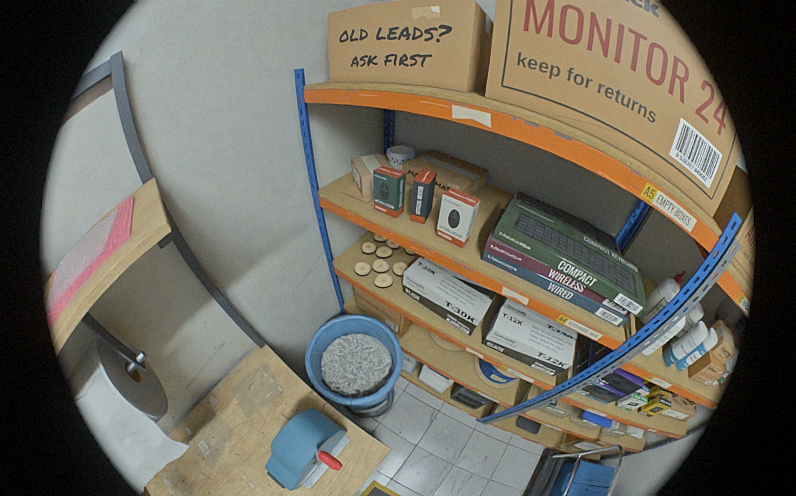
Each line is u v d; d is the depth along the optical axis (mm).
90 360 130
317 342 977
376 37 421
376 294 977
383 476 1032
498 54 318
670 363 320
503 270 570
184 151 384
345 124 823
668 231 489
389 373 990
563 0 173
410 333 1231
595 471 610
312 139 730
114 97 154
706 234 160
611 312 419
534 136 328
